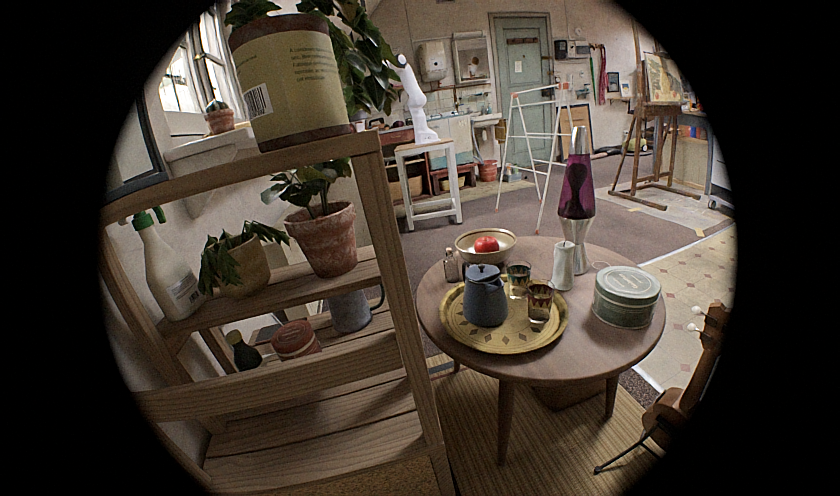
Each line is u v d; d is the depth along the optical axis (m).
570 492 0.606
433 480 0.475
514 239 0.826
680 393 0.508
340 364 0.326
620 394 0.818
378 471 0.424
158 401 0.290
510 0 3.153
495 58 3.405
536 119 3.866
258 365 0.552
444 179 3.753
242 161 0.211
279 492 0.399
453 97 3.500
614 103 4.023
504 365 0.504
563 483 0.632
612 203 2.293
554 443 0.735
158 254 0.396
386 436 0.447
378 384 0.552
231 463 0.422
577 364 0.472
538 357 0.505
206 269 0.399
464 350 0.555
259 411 0.524
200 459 0.446
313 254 0.453
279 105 0.230
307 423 0.488
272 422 0.497
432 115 3.434
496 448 0.759
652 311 0.496
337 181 1.724
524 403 0.872
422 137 2.259
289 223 0.426
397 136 3.002
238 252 0.427
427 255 1.992
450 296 0.704
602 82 3.814
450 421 0.865
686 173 2.364
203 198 0.644
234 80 1.281
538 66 3.572
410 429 0.453
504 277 0.739
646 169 3.100
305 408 0.520
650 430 0.563
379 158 0.239
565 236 0.710
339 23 1.831
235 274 0.406
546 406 0.835
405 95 3.373
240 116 1.280
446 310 0.670
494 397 0.915
